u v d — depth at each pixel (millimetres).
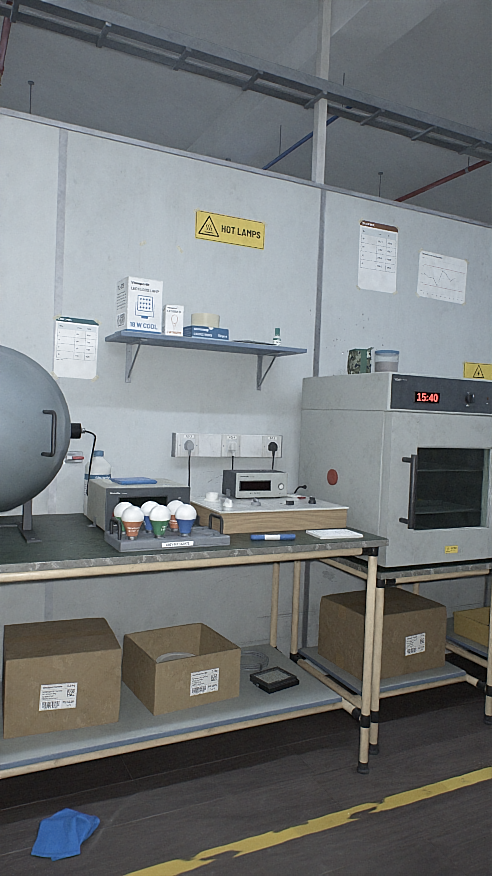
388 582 2066
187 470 2389
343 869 1536
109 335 2177
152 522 1667
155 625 2359
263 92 2590
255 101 3267
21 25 2898
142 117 3757
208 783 1872
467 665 2870
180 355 2357
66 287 2162
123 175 2233
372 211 2718
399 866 1554
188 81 3329
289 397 2574
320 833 1666
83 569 1543
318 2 2657
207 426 2418
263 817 1723
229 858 1559
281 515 1986
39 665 1729
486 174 4406
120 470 2274
